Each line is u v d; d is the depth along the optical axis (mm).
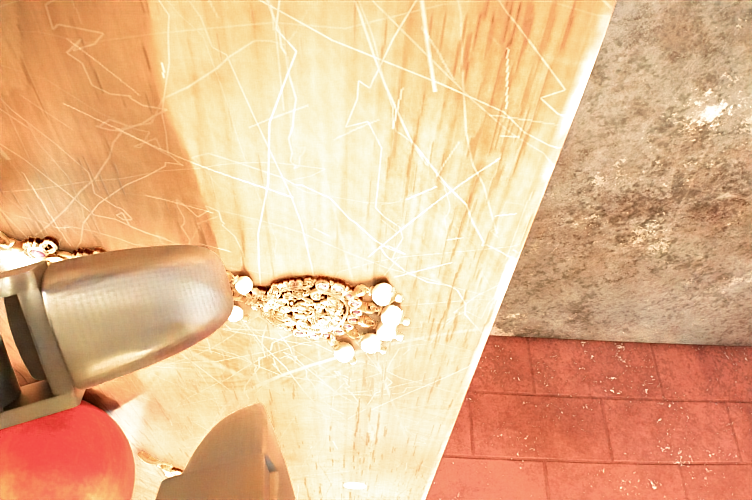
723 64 1136
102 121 111
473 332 169
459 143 113
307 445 246
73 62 101
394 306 156
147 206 130
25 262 148
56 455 183
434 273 147
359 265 145
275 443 93
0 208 132
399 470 267
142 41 97
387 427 227
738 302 1793
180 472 274
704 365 1955
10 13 93
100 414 207
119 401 216
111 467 195
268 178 122
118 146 116
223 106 108
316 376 194
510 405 1850
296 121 110
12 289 104
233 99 106
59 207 131
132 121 111
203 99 107
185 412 222
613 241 1582
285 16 93
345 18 93
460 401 208
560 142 113
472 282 149
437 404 209
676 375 1930
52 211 132
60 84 104
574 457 1762
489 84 102
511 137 111
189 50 99
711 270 1669
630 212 1489
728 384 1916
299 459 260
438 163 117
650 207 1472
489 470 1730
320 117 109
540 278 1726
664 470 1745
